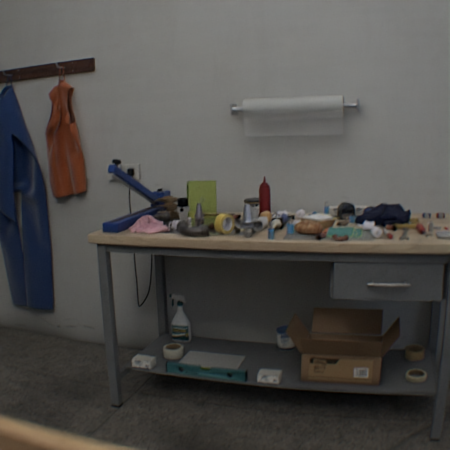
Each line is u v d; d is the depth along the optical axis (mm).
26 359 3002
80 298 3275
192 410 2393
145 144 3005
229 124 2821
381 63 2508
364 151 2585
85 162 3157
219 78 2814
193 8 2823
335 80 2600
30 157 3282
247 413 2337
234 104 2745
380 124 2543
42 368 2881
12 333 3432
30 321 3449
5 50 3299
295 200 2737
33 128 3271
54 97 3098
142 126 3000
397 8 2445
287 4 2642
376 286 1965
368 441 1991
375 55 2514
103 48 3040
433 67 2416
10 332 3450
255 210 2292
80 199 3196
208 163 2884
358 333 2417
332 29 2575
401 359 2383
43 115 3234
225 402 2459
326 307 2731
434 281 1881
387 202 2568
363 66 2542
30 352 3112
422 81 2444
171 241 2203
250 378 2340
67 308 3321
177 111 2917
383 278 1953
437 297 1882
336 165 2643
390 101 2513
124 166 3066
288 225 2172
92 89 3091
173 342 2824
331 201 2670
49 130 3118
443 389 1880
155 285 3075
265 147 2765
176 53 2884
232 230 2308
